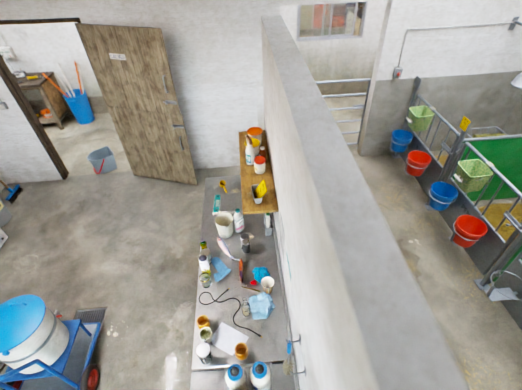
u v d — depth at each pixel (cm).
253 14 342.5
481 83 421.4
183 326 296.9
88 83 576.6
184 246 367.6
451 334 283.9
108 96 380.8
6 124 401.7
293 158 127.5
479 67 406.0
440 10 356.2
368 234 76.9
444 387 52.3
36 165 446.2
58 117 562.8
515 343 276.9
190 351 279.8
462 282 322.1
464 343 277.8
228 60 373.0
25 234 388.2
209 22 343.9
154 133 401.5
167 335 290.9
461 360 267.7
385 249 73.5
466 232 297.2
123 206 420.2
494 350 273.0
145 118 389.0
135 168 455.6
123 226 393.5
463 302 306.0
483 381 255.9
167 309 310.1
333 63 592.2
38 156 436.7
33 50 532.3
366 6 532.5
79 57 545.6
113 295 322.9
